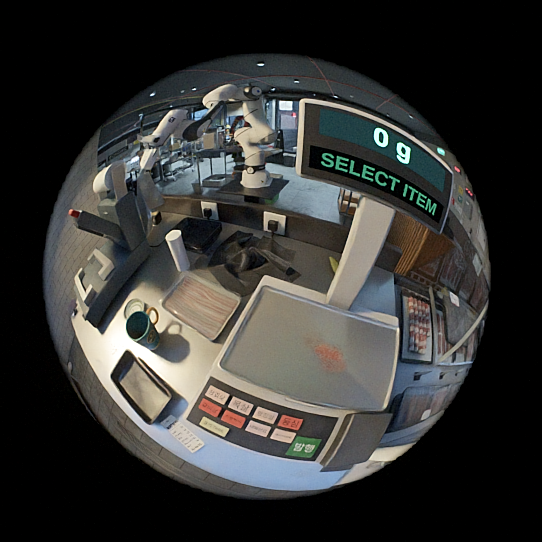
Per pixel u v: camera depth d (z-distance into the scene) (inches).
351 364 11.92
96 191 15.15
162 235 29.71
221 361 12.06
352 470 6.18
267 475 7.40
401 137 4.51
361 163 7.12
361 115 4.87
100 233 15.86
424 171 5.06
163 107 102.61
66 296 35.43
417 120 36.62
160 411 10.69
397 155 5.57
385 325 13.86
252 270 24.18
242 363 12.20
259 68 43.07
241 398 10.98
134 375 13.55
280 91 127.96
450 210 62.54
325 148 7.40
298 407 10.57
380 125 4.75
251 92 18.70
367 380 10.82
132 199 18.15
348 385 10.78
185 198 31.12
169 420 10.96
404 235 59.75
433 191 5.47
